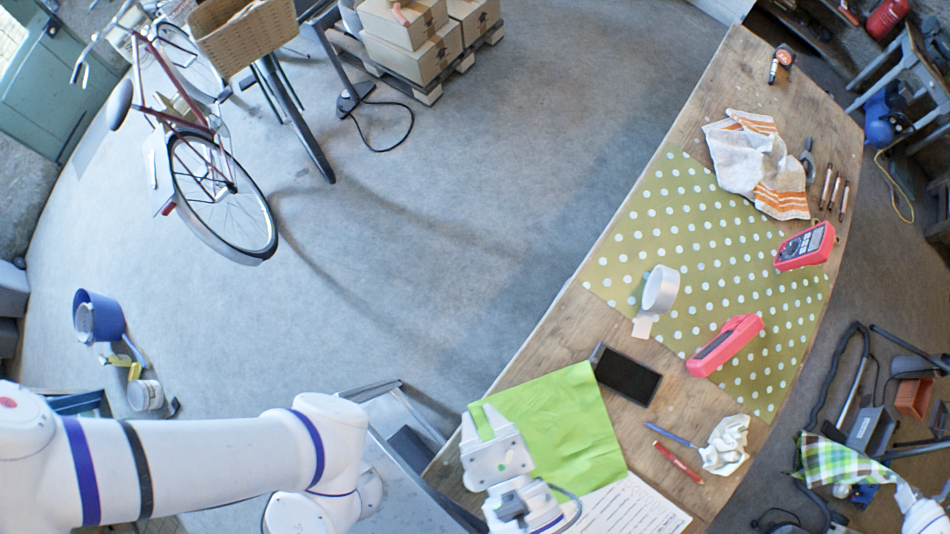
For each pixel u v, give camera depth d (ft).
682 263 2.509
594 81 5.859
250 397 4.837
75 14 3.865
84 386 4.766
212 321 5.088
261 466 1.451
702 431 2.261
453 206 5.406
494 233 5.312
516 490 1.409
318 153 4.064
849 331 4.779
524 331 5.023
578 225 5.320
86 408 4.272
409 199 5.442
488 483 1.512
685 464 2.215
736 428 2.110
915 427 4.279
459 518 2.792
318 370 4.933
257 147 5.726
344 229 5.364
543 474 2.233
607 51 6.013
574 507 2.167
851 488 4.184
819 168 2.686
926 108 4.404
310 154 5.543
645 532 2.101
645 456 2.241
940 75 2.966
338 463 1.984
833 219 2.578
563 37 6.086
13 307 4.577
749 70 2.912
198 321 5.088
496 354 4.964
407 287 5.170
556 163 5.529
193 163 5.726
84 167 5.932
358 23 5.228
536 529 1.316
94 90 5.815
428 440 4.272
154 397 4.552
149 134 5.972
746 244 2.531
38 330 5.011
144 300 5.171
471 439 1.646
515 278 5.175
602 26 6.159
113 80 6.260
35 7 2.461
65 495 0.485
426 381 4.898
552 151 5.572
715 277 2.482
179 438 1.115
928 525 0.745
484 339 5.008
